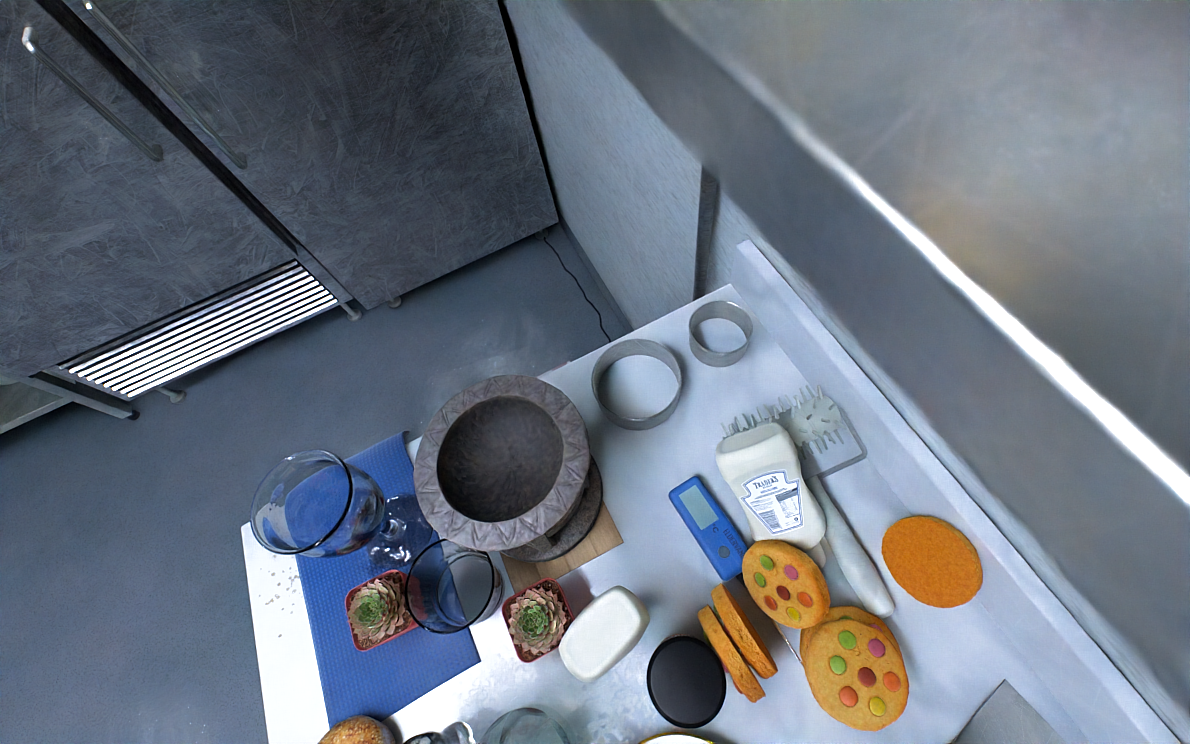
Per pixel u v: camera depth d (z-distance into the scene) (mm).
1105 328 61
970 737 436
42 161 1015
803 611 454
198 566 1519
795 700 470
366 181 1334
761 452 459
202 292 1396
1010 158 73
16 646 1476
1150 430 55
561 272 1851
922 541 476
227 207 1247
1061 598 419
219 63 1002
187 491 1634
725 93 95
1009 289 64
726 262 718
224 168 1235
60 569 1566
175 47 954
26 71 905
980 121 77
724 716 471
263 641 549
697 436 593
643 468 584
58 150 1013
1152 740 370
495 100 1317
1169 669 63
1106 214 67
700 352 616
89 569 1555
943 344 73
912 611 490
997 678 460
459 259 1698
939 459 482
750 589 494
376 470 614
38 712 1388
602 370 635
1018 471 71
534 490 464
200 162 1144
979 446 76
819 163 81
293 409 1725
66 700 1394
